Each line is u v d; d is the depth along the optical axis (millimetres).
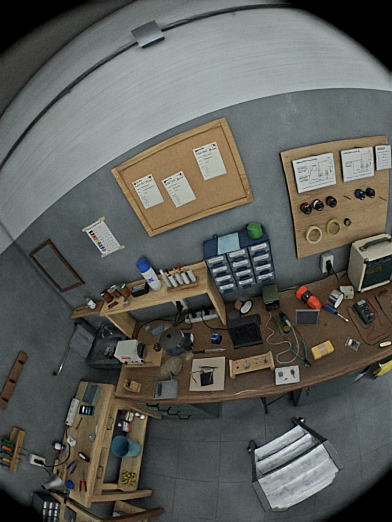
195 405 1177
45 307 1311
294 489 439
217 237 1020
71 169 818
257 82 523
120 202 936
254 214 921
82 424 1048
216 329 1230
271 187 821
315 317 885
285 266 1104
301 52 374
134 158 774
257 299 1261
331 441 887
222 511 767
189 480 1094
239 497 839
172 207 927
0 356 830
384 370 615
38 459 670
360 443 720
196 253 1103
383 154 534
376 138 512
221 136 694
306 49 355
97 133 707
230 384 921
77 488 627
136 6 280
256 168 775
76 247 1140
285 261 1081
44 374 1103
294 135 647
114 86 565
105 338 1565
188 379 1042
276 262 1092
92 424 1032
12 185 854
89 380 1477
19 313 1075
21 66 323
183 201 903
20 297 1116
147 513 737
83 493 597
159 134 716
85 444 911
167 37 414
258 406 1437
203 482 1047
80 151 760
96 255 1170
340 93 451
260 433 1240
